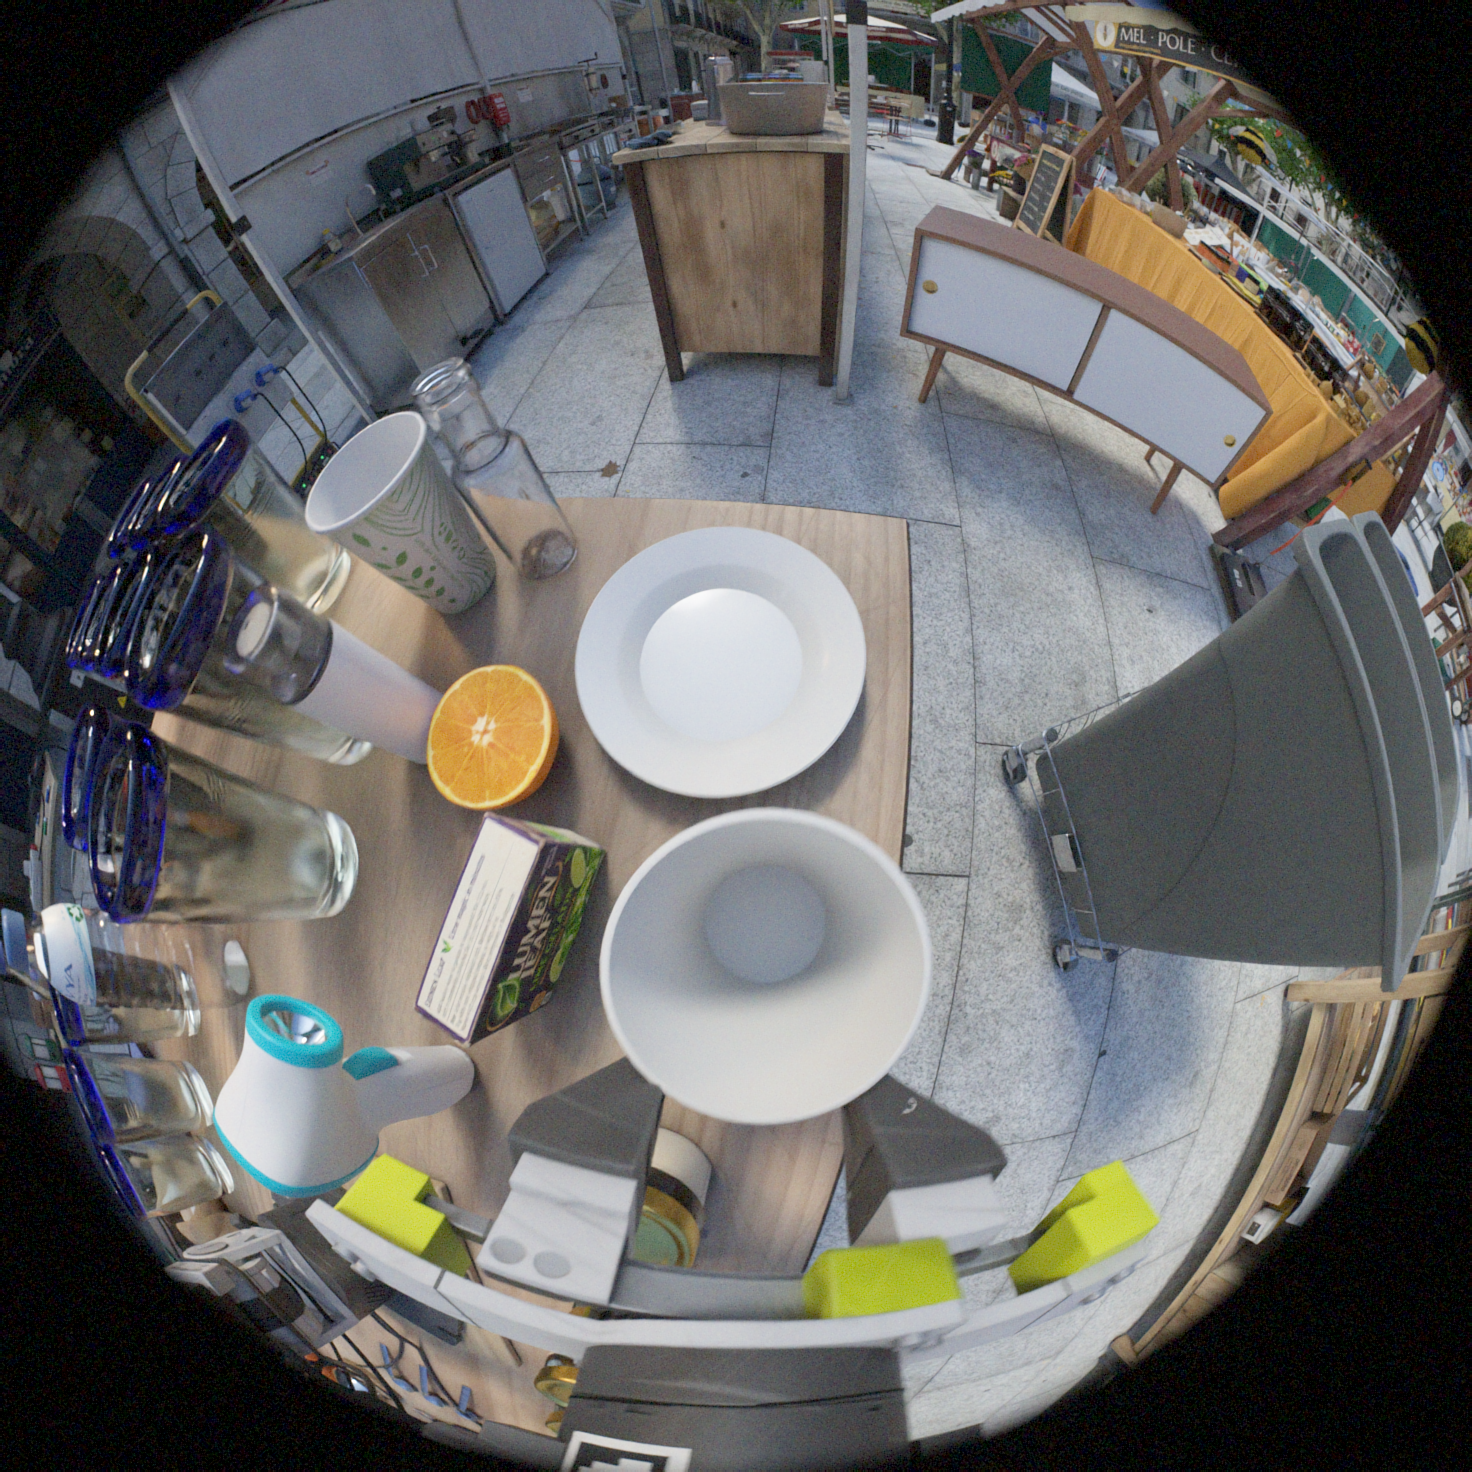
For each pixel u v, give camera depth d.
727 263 1.162
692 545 0.254
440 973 0.137
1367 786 0.142
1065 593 1.145
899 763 0.219
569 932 0.193
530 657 0.262
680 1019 0.124
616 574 0.249
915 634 1.151
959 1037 0.789
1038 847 0.921
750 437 1.462
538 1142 0.060
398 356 1.513
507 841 0.153
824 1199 0.140
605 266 2.221
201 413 0.857
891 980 0.110
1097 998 0.752
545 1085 0.176
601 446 1.525
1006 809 0.966
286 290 1.030
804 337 1.377
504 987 0.144
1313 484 0.659
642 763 0.212
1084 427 1.385
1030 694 1.057
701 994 0.149
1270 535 1.124
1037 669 1.077
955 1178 0.053
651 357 1.714
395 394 1.717
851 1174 0.073
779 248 1.086
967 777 1.007
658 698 0.239
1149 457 1.281
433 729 0.219
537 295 2.169
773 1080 0.102
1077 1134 0.605
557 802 0.230
